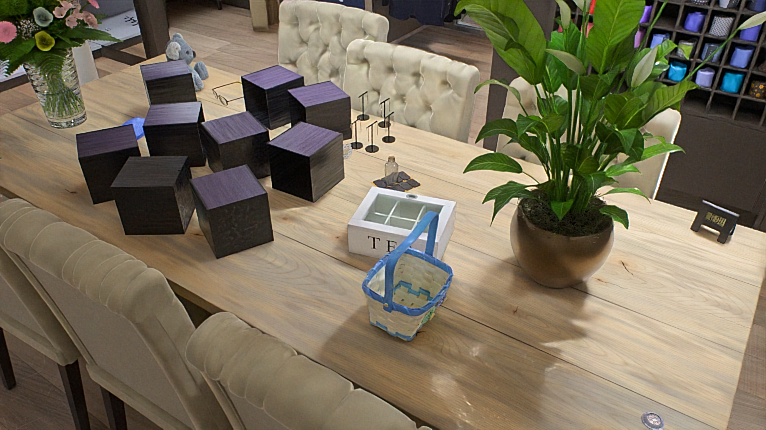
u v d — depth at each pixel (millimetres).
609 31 1129
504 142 1947
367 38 2432
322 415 886
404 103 2163
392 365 1235
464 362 1240
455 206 1568
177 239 1580
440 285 1350
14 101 4086
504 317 1344
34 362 2236
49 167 1881
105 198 1716
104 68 4555
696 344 1277
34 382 2162
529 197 1298
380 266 1312
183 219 1593
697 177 2838
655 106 1141
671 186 2930
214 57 4728
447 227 1509
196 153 1851
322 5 2500
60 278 1205
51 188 1783
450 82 1994
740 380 2155
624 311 1358
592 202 1372
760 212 2753
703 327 1317
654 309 1362
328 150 1695
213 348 1001
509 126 1259
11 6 1779
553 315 1348
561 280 1344
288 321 1337
